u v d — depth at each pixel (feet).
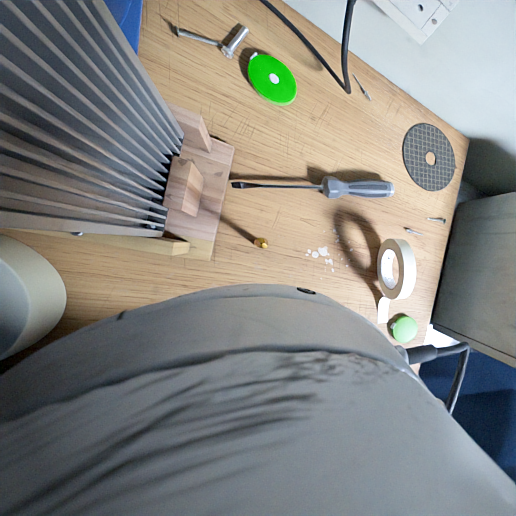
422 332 1.644
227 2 0.914
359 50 1.183
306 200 1.148
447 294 2.138
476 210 2.034
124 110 0.469
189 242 0.899
